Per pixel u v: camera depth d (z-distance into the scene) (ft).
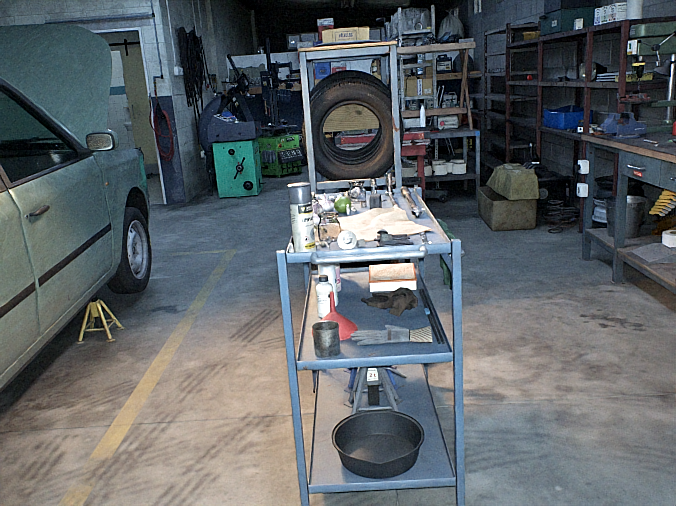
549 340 10.410
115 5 23.550
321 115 10.967
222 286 14.486
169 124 24.452
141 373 10.302
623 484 6.776
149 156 34.742
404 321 6.917
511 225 17.428
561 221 17.023
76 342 11.769
